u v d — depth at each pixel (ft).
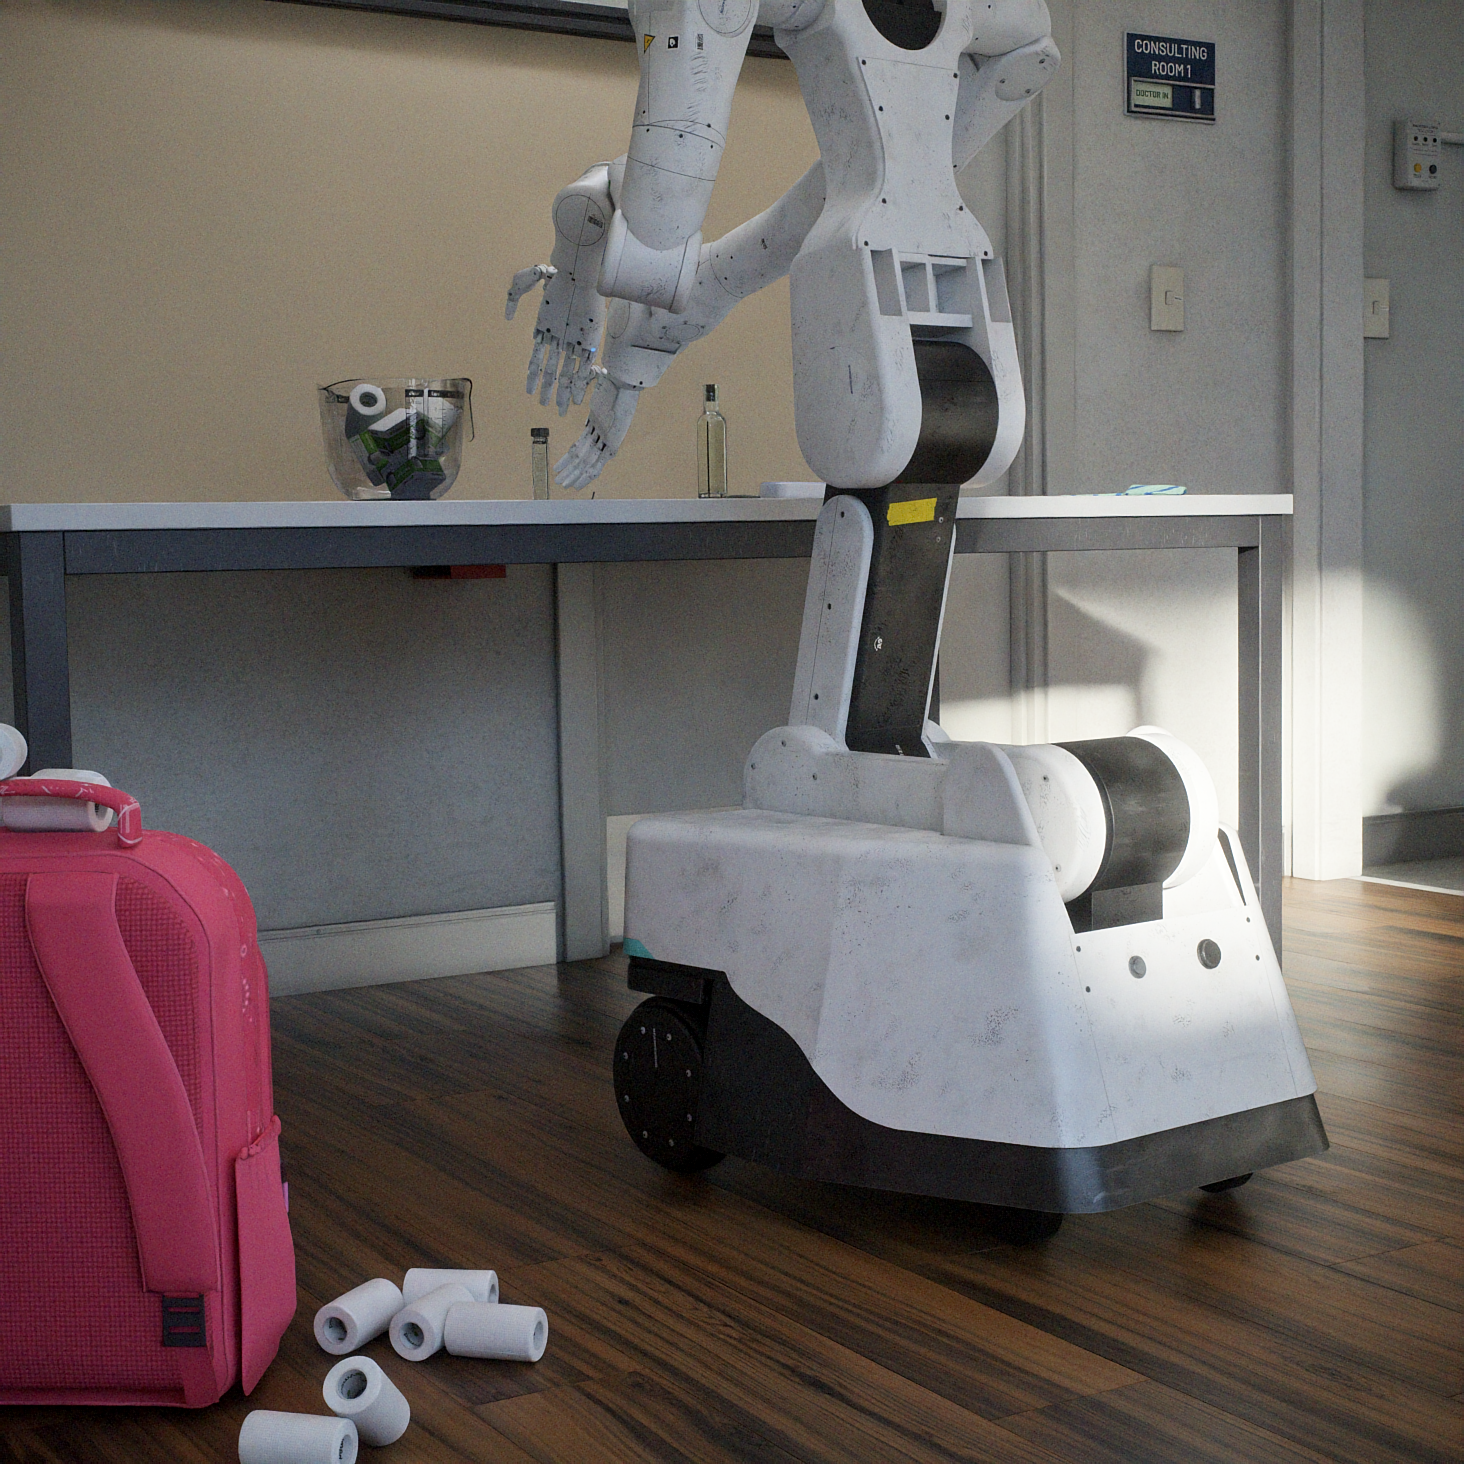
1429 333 15.449
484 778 12.165
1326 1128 8.679
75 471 10.322
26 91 10.110
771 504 9.057
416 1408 6.032
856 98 7.961
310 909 11.723
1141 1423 5.837
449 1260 7.276
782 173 12.233
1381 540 15.342
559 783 12.370
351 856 11.817
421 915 11.992
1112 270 14.066
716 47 7.586
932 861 7.304
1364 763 15.388
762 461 12.272
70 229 10.247
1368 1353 6.303
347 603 11.723
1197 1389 6.062
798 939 7.538
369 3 10.797
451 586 12.005
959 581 13.859
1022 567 13.950
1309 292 14.554
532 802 12.315
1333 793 14.810
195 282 10.565
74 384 10.297
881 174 7.960
